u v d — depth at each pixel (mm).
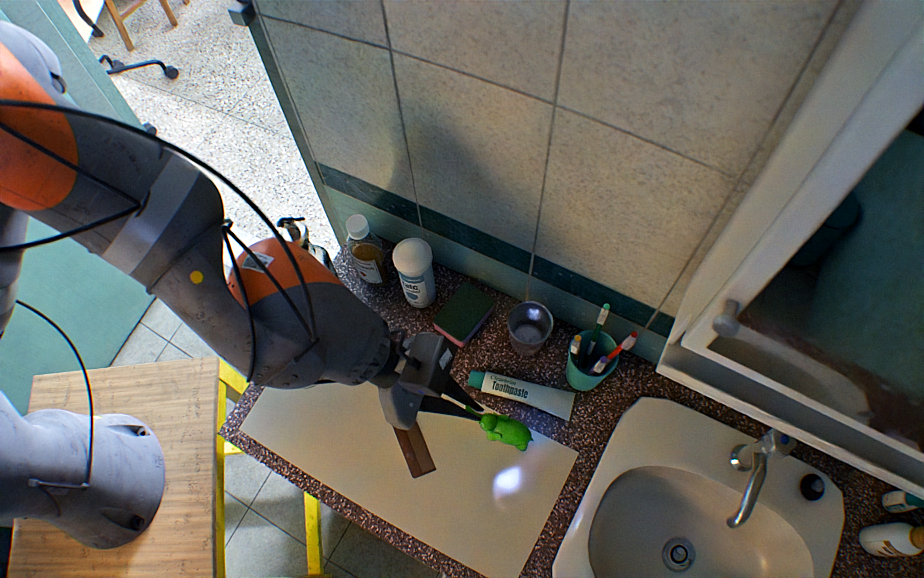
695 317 515
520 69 530
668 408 867
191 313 532
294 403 914
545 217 726
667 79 450
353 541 1552
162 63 2351
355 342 641
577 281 822
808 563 753
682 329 588
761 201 421
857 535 762
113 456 777
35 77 402
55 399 941
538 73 522
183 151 374
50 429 660
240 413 912
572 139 578
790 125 410
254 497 1617
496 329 955
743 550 877
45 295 1454
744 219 466
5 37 394
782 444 692
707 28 388
